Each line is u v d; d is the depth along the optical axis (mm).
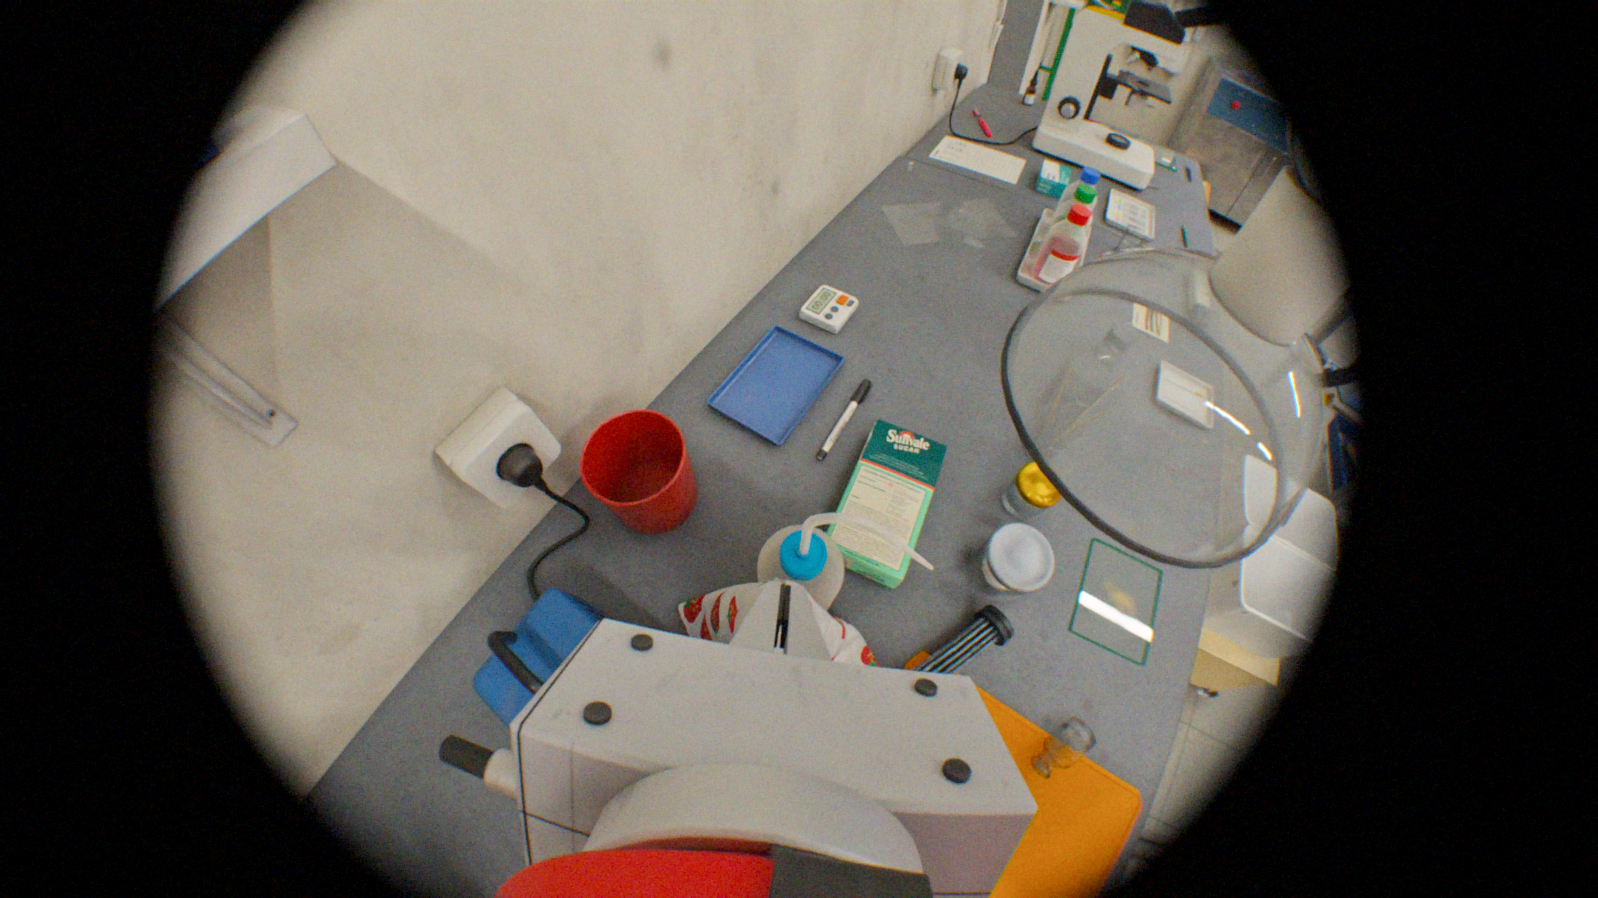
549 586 481
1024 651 414
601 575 487
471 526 432
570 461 528
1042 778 342
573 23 276
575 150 339
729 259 612
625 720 85
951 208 847
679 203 475
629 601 470
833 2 502
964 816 68
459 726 393
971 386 604
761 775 68
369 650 367
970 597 451
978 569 467
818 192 737
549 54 276
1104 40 745
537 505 510
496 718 400
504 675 337
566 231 373
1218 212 2240
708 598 425
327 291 232
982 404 587
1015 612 438
